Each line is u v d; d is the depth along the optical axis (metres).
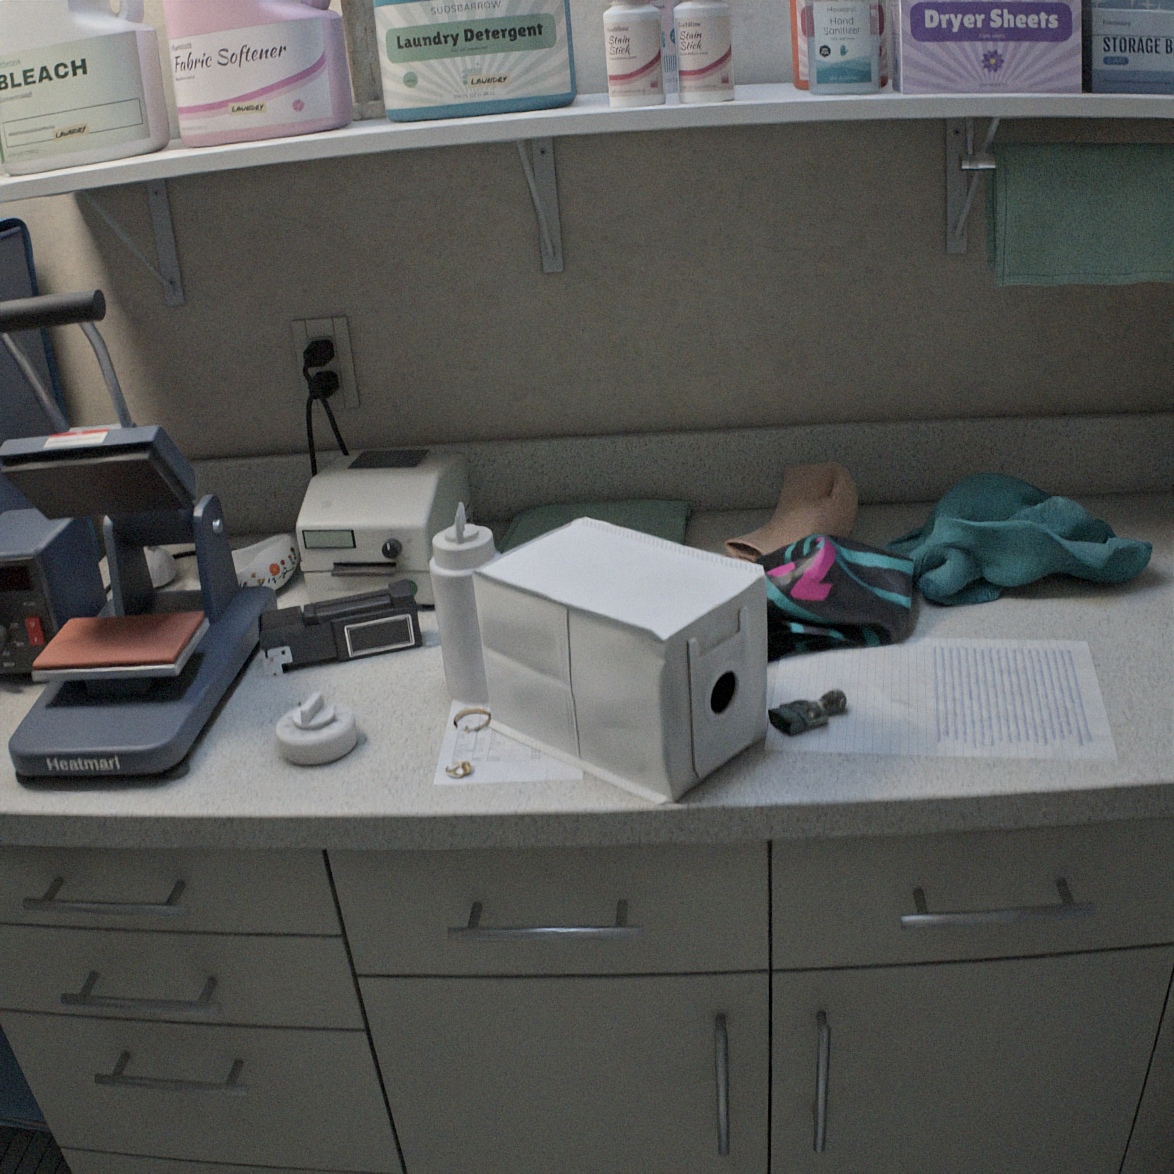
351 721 1.103
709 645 0.977
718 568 1.040
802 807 0.988
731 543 1.393
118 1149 1.290
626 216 1.422
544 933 1.049
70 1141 1.293
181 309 1.498
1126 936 1.072
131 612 1.290
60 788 1.076
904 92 1.097
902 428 1.486
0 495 1.355
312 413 1.546
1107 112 1.066
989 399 1.485
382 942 1.121
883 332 1.460
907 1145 1.201
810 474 1.408
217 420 1.557
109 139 1.186
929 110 1.080
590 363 1.499
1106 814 0.976
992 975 1.098
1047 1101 1.167
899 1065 1.152
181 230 1.456
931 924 1.021
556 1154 1.232
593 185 1.410
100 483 1.107
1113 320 1.432
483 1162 1.246
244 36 1.127
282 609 1.262
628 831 1.007
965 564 1.260
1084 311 1.431
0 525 1.274
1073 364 1.459
